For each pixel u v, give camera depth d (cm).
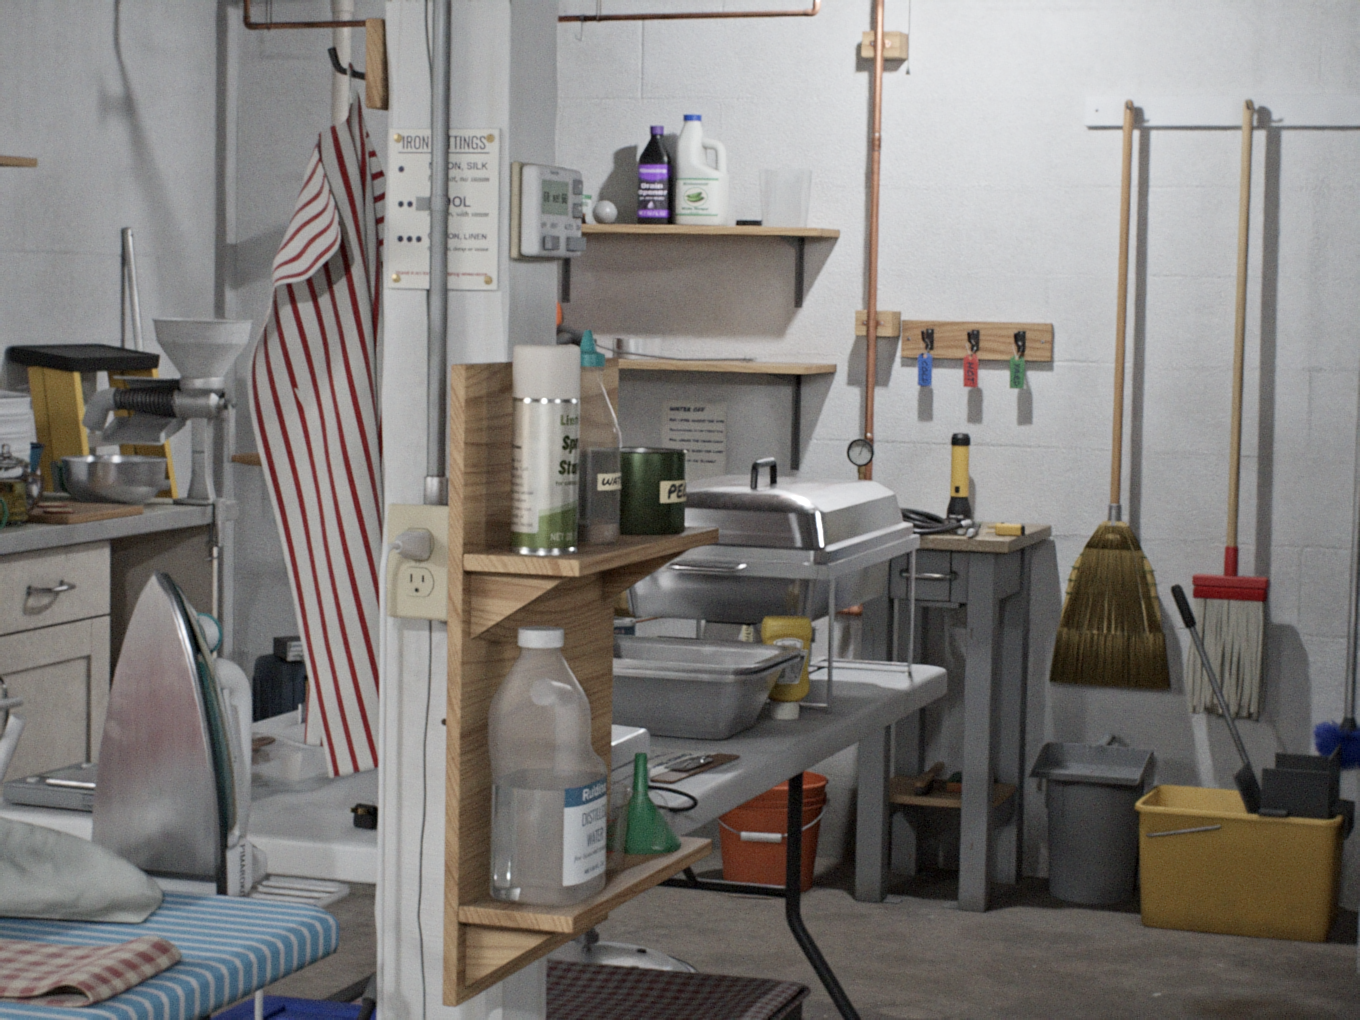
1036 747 670.9
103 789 235.1
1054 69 658.3
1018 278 664.4
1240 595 643.6
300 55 720.6
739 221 677.2
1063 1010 548.3
